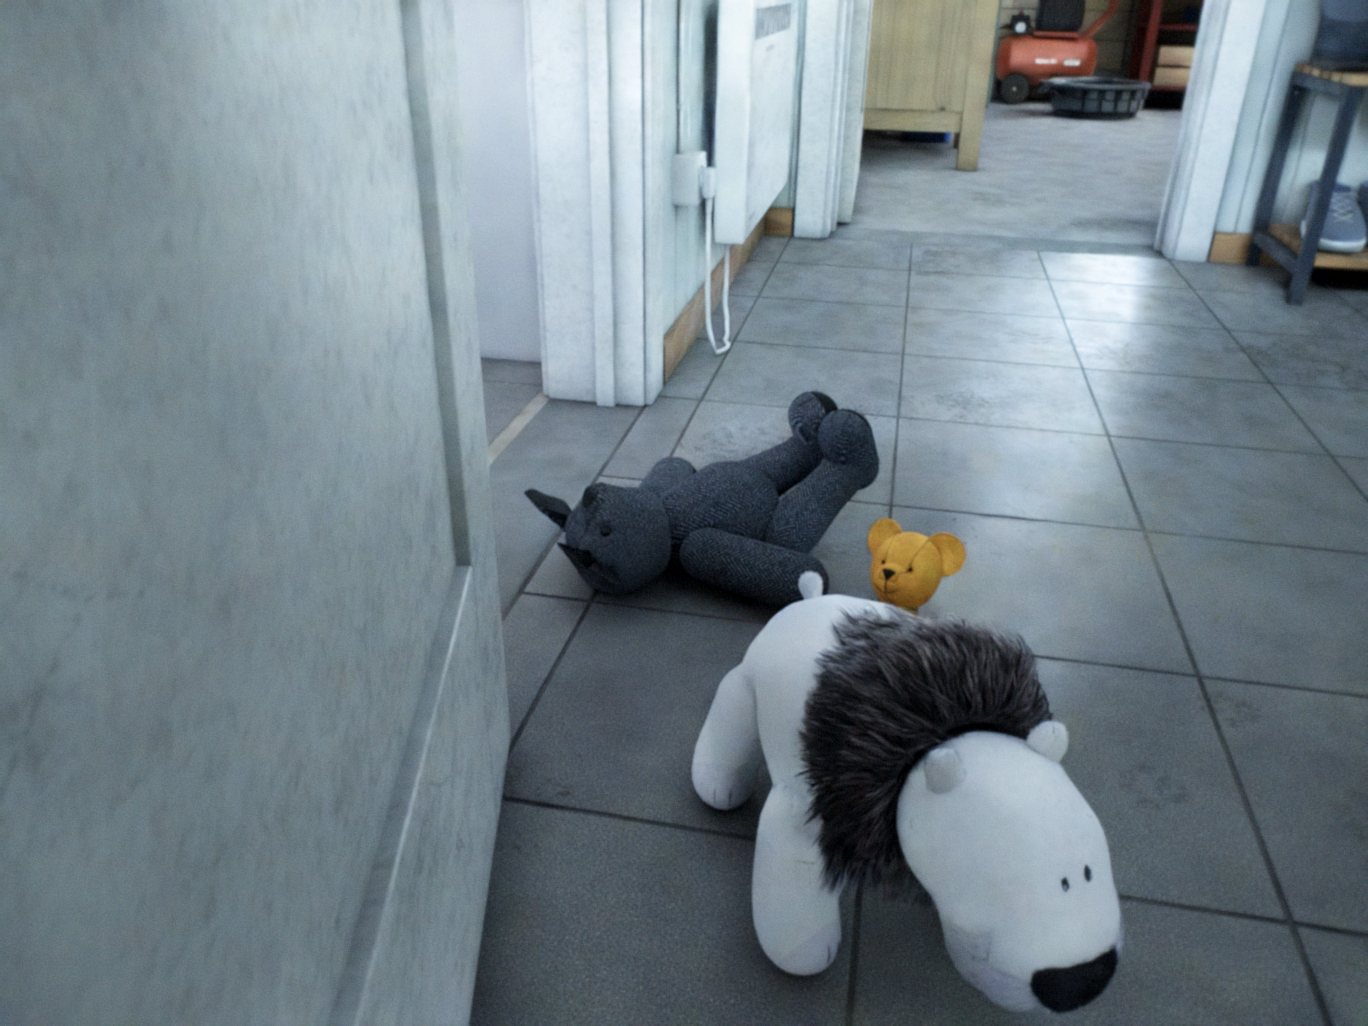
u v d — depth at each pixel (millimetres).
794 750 659
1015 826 529
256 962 297
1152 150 4087
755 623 1067
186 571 254
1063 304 2127
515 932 720
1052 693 969
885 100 3538
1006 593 1125
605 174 1436
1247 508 1314
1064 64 5361
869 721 596
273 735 314
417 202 575
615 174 1445
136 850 226
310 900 347
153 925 233
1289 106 2273
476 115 1606
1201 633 1061
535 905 741
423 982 508
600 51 1366
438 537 593
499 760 811
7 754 179
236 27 291
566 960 700
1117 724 929
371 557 438
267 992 305
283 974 319
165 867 240
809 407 1183
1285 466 1430
